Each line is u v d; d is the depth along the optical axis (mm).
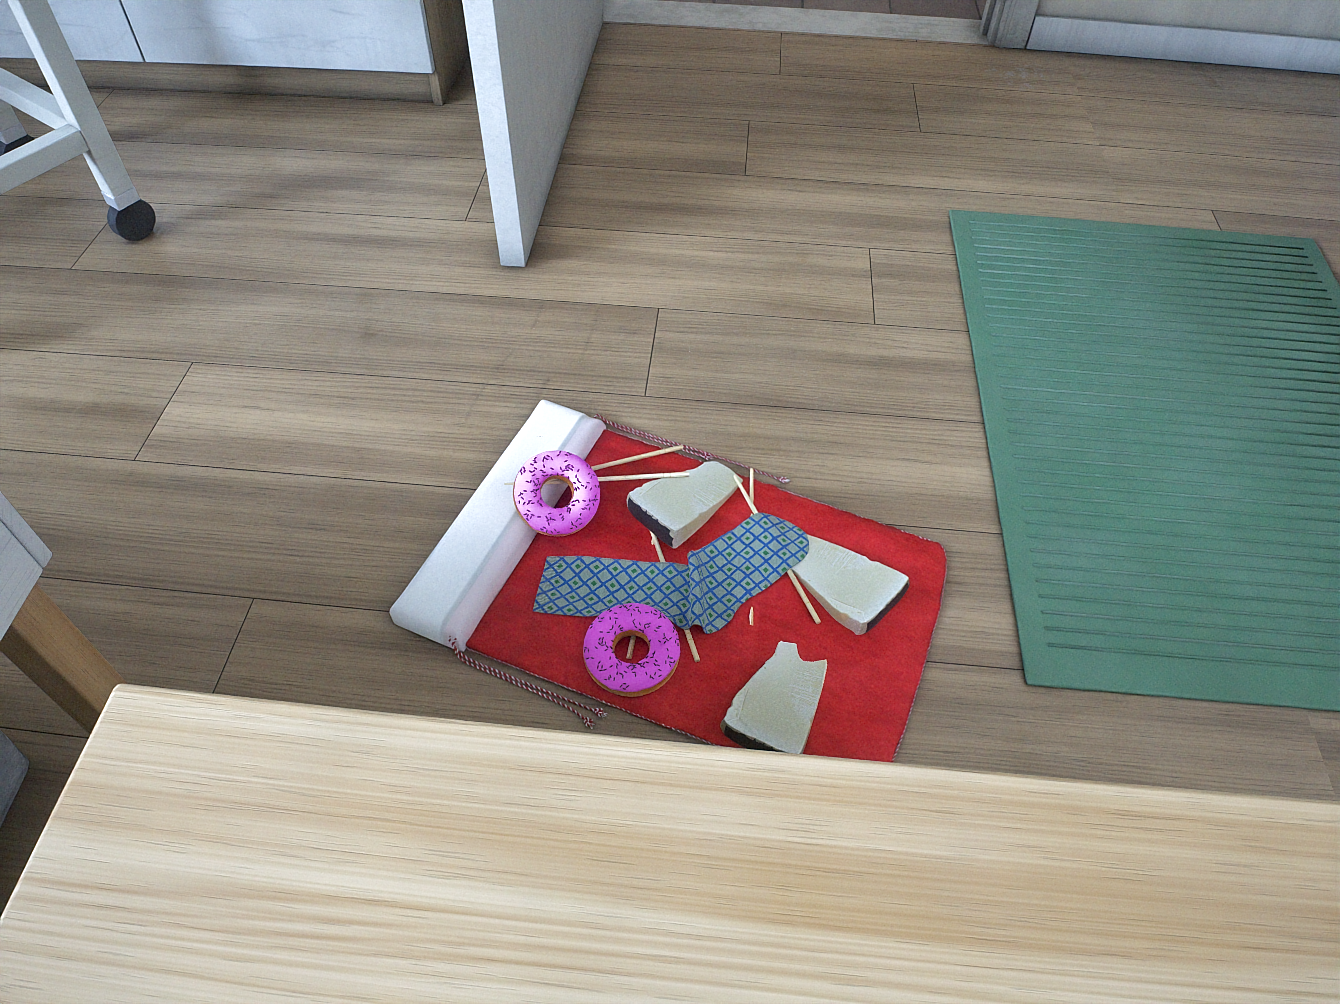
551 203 1586
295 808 484
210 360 1336
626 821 482
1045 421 1262
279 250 1500
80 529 1142
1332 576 1103
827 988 432
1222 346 1363
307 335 1370
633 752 505
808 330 1385
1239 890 460
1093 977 435
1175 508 1168
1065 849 473
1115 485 1191
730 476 1181
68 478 1194
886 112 1790
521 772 498
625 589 1077
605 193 1606
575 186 1619
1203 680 1015
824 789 493
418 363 1334
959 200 1604
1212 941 445
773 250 1508
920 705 1003
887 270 1478
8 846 896
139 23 1695
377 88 1792
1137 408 1278
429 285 1445
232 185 1618
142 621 1060
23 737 968
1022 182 1642
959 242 1515
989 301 1421
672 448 1214
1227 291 1445
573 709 995
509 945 443
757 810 486
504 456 1188
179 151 1689
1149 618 1065
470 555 1086
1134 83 1881
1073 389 1302
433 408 1277
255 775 495
